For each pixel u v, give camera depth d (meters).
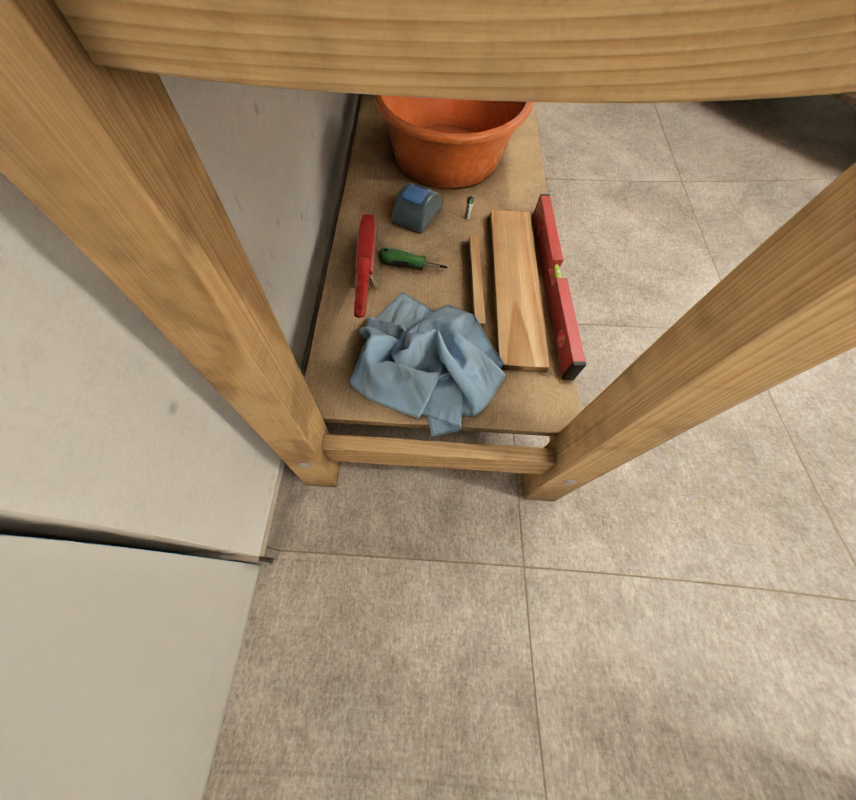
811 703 0.667
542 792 0.604
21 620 0.292
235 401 0.437
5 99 0.174
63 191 0.209
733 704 0.660
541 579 0.734
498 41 0.157
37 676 0.310
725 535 0.779
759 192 1.266
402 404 0.652
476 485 0.814
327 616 0.699
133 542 0.493
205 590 0.538
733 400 0.366
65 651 0.330
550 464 0.639
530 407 0.660
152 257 0.245
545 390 0.676
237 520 0.573
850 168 0.242
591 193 1.266
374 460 0.680
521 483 0.819
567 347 0.668
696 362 0.339
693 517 0.794
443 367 0.692
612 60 0.161
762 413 0.906
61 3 0.161
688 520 0.791
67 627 0.328
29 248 0.256
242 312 0.322
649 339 1.000
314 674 0.660
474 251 0.804
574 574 0.739
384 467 0.829
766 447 0.868
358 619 0.698
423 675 0.662
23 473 0.259
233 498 0.555
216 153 0.464
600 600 0.720
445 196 0.914
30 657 0.302
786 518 0.798
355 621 0.696
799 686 0.676
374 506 0.790
